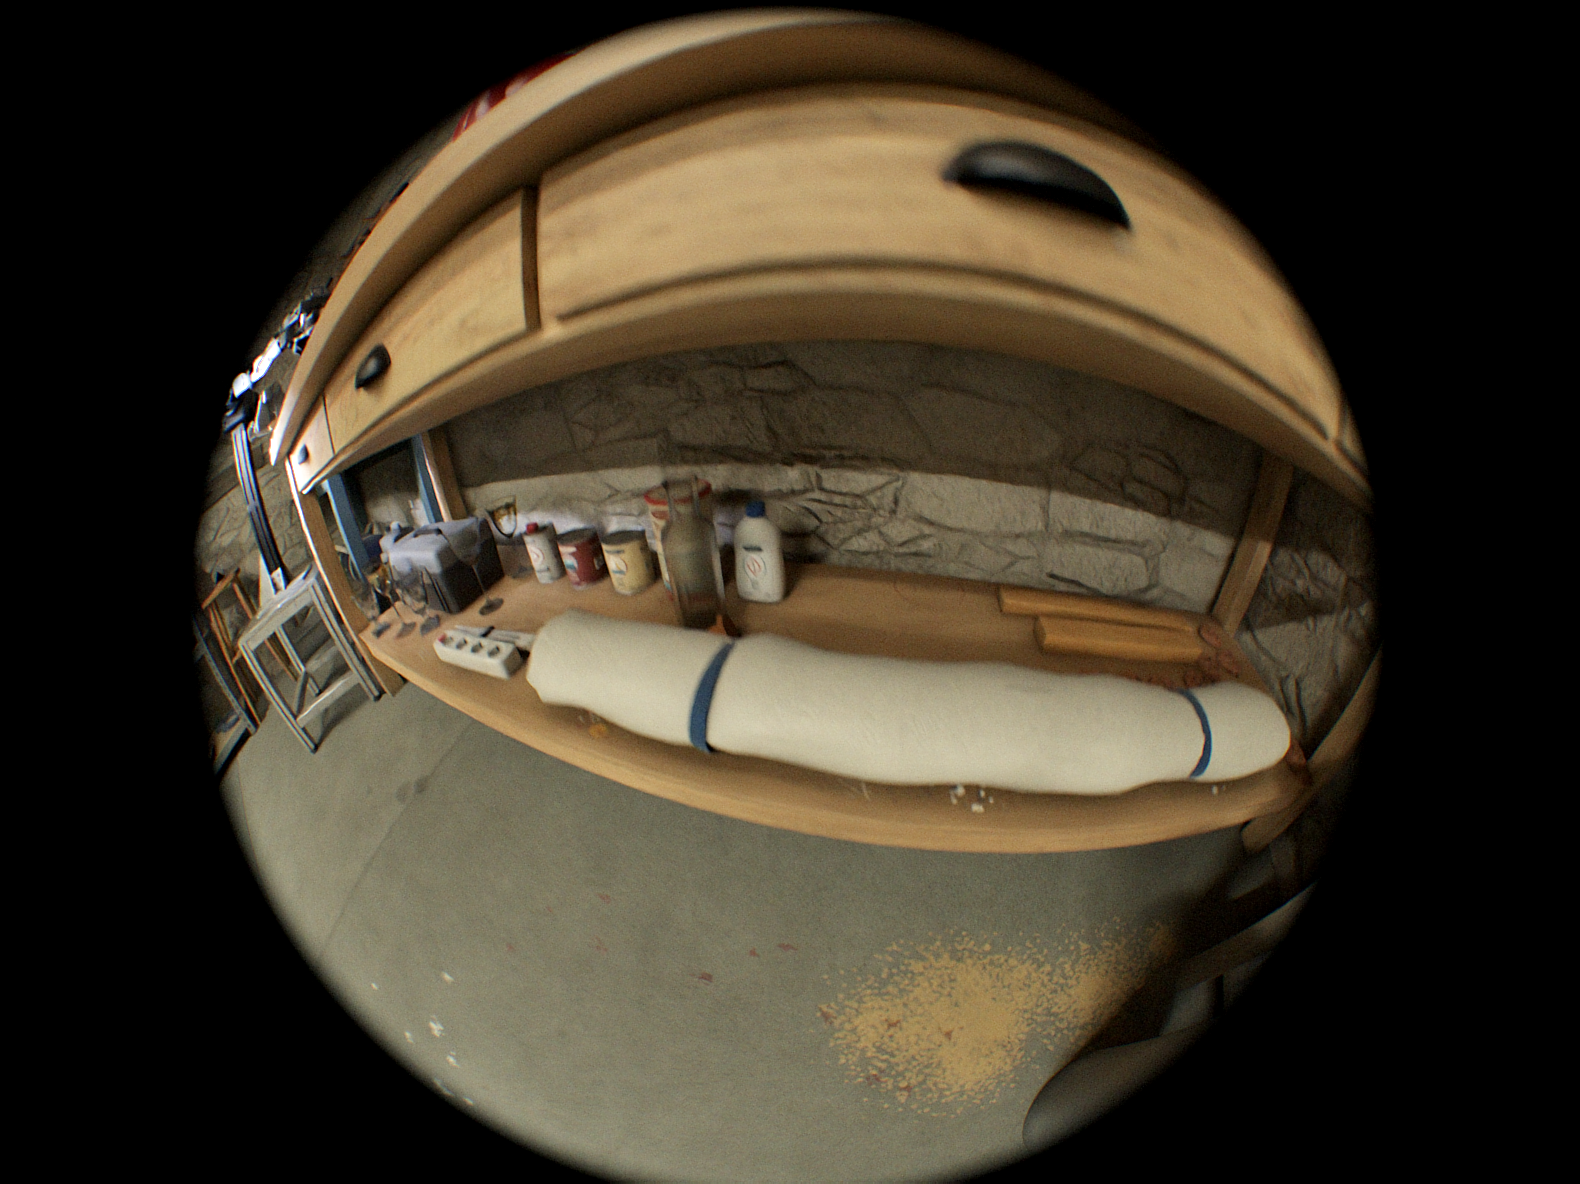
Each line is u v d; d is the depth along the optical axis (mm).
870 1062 285
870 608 741
